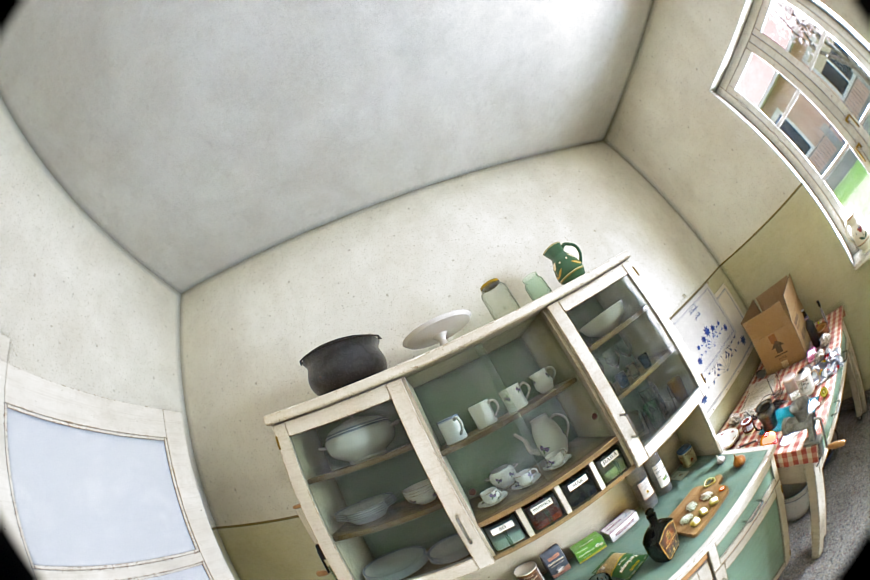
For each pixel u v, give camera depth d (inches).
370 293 52.84
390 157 55.05
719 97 37.25
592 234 59.15
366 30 31.73
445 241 58.39
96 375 20.66
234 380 43.86
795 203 27.24
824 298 22.80
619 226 60.46
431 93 46.24
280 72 31.32
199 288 53.86
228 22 20.83
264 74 30.24
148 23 13.13
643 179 70.01
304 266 56.10
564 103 59.94
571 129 69.28
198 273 52.27
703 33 29.59
